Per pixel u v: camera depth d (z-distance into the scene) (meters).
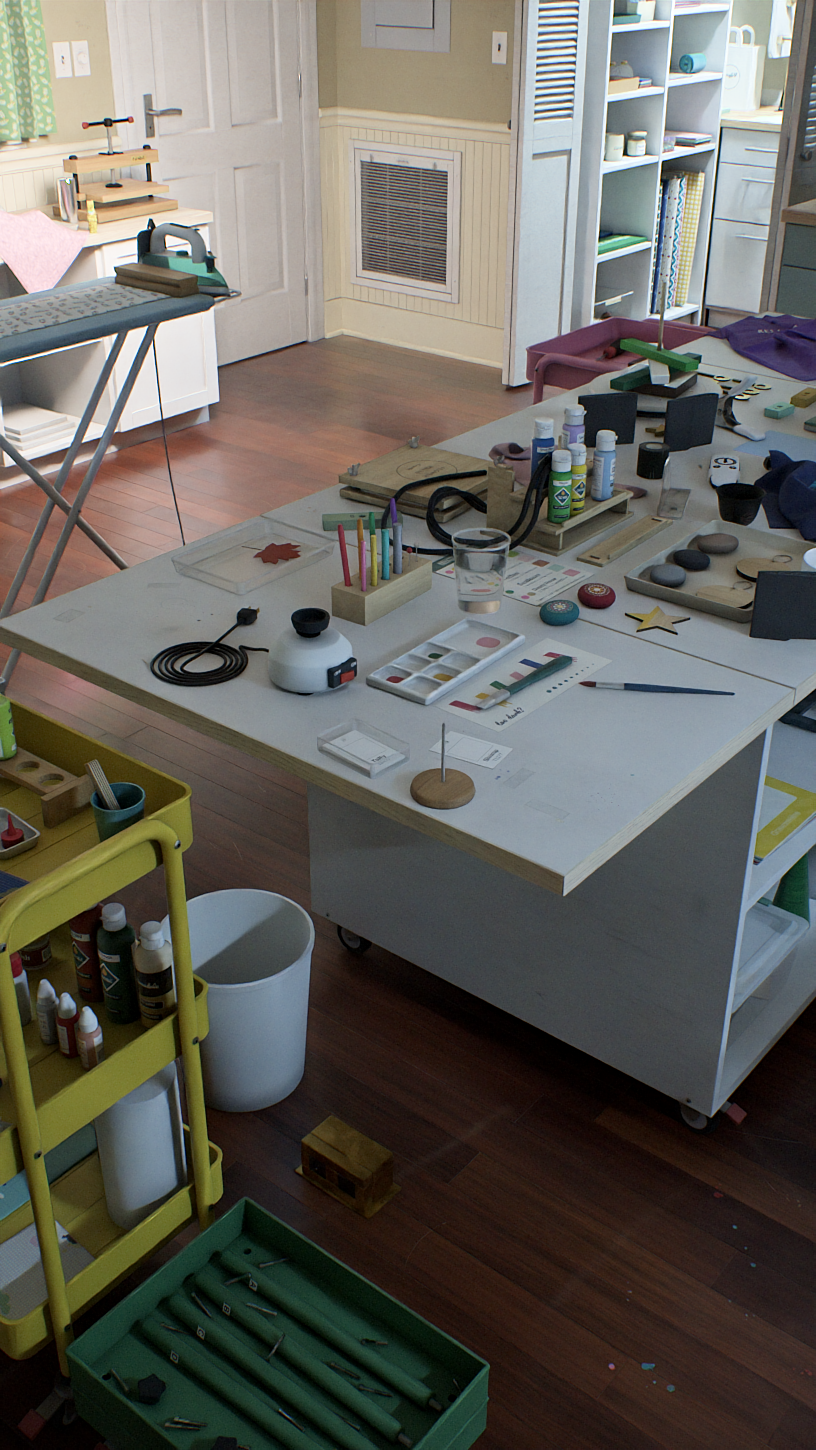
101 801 1.668
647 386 2.672
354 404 5.606
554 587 1.987
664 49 5.726
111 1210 1.922
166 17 5.293
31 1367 1.898
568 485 2.068
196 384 5.238
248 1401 1.678
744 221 6.319
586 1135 2.261
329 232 6.304
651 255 6.107
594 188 5.654
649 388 2.672
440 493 2.170
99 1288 1.815
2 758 1.771
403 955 2.478
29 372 5.194
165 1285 1.815
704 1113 2.161
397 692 1.709
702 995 2.071
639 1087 2.353
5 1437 1.810
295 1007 2.240
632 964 2.137
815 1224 2.109
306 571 2.035
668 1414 1.841
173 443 5.188
